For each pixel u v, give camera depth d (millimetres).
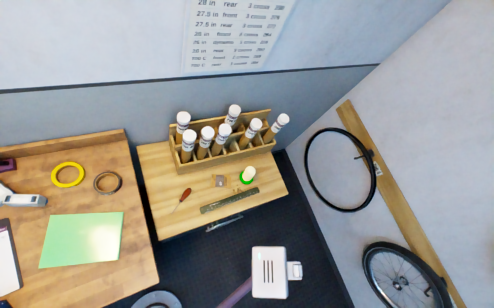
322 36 851
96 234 811
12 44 494
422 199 1212
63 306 719
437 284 1133
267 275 440
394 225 1391
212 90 916
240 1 584
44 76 592
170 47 650
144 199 1738
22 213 775
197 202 1098
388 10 849
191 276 1641
